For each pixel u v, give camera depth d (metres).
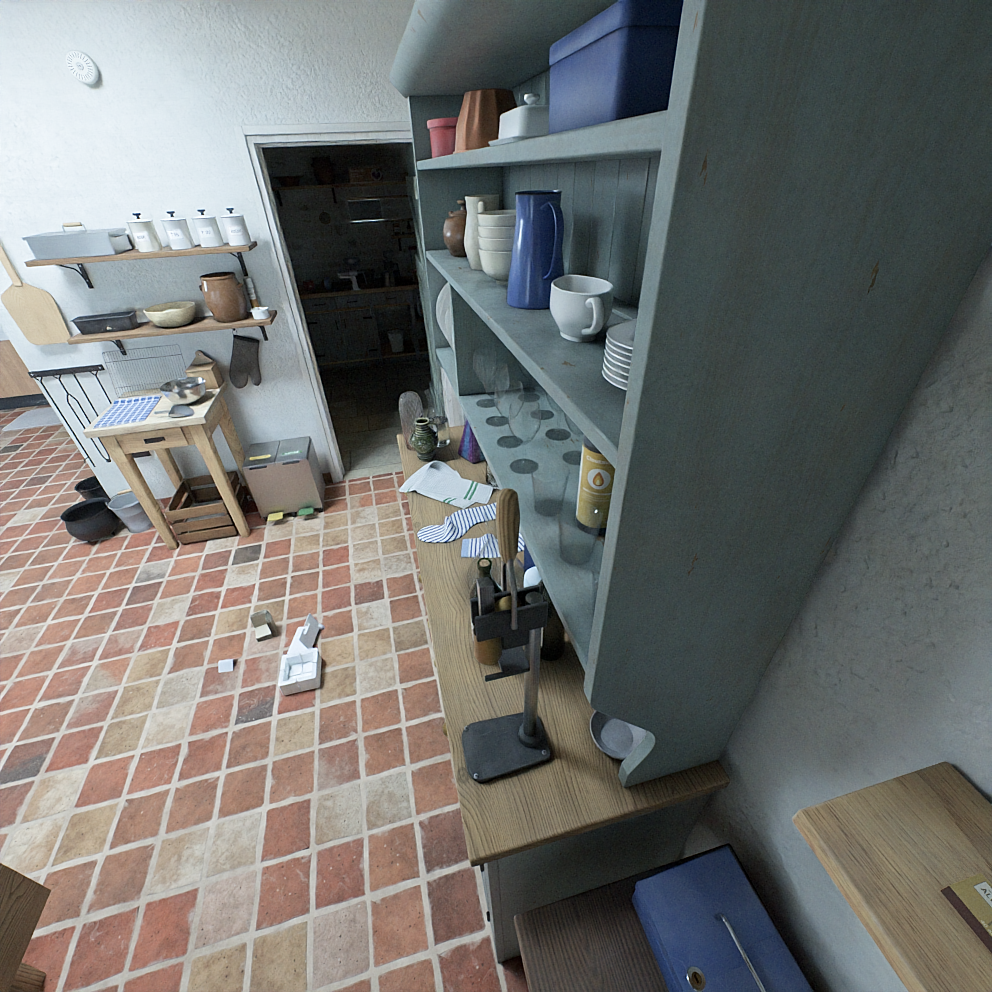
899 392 0.444
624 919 0.803
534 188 1.277
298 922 1.401
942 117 0.309
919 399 0.468
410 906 1.420
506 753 0.894
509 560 0.614
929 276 0.378
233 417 2.972
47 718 1.969
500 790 0.852
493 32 0.767
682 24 0.264
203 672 2.126
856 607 0.576
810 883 0.737
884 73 0.286
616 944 0.778
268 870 1.507
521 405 1.337
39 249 2.112
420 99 1.374
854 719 0.606
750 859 0.882
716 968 0.692
